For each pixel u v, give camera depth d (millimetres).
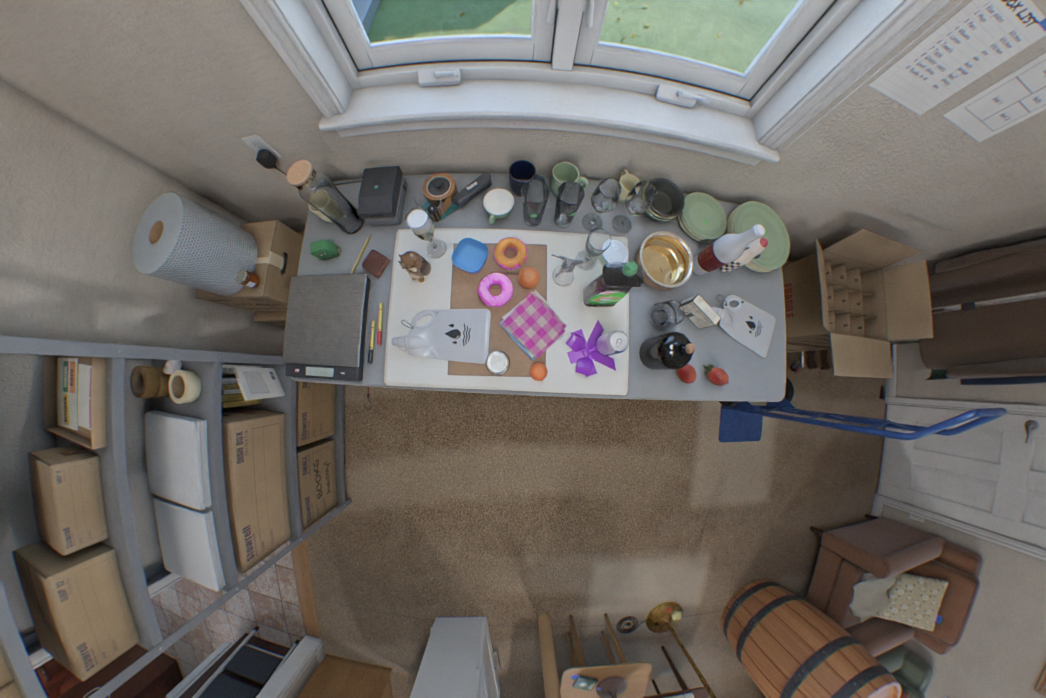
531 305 836
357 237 877
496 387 849
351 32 459
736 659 1548
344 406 1601
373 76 569
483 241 860
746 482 1586
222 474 742
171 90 404
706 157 705
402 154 793
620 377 849
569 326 853
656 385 864
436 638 1392
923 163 445
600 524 1583
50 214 373
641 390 864
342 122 599
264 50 389
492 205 867
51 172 348
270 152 692
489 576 1575
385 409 1601
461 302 851
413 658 1557
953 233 636
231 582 708
